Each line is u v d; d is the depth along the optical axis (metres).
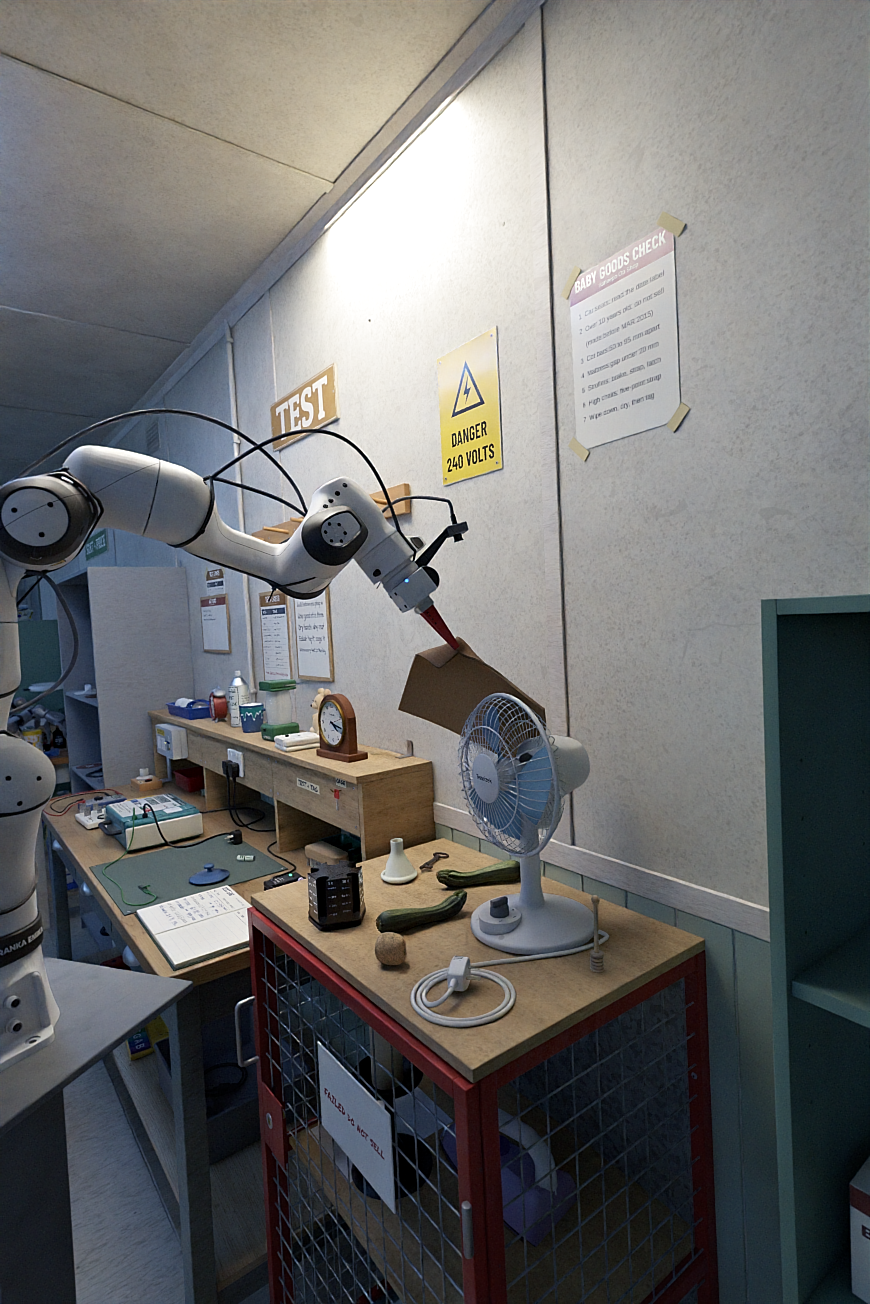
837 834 0.810
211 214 1.860
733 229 0.981
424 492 1.612
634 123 1.097
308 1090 1.849
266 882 1.663
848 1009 0.701
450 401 1.505
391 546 1.126
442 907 1.200
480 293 1.409
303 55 1.361
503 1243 0.843
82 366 2.872
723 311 1.001
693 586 1.069
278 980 1.485
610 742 1.223
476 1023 0.892
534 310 1.294
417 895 1.316
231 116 1.511
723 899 1.061
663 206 1.066
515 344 1.340
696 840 1.099
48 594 6.387
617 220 1.134
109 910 1.649
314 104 1.487
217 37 1.312
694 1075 1.100
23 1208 0.880
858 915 0.845
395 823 1.601
